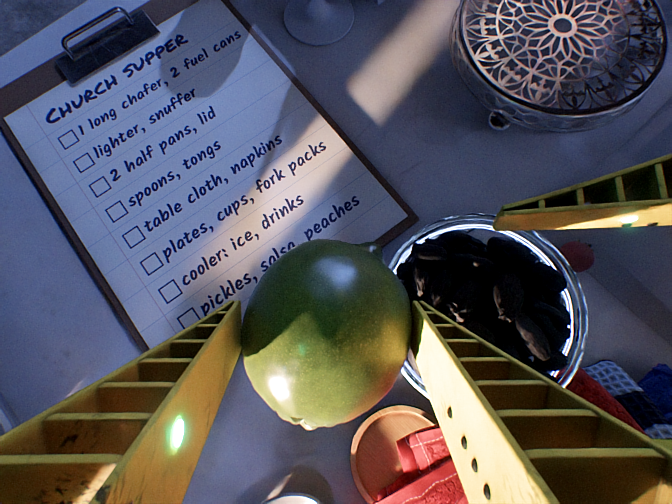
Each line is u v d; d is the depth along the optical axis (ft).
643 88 1.064
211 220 1.073
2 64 1.227
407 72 1.196
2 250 1.082
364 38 1.227
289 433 0.959
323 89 1.186
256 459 0.947
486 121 1.152
